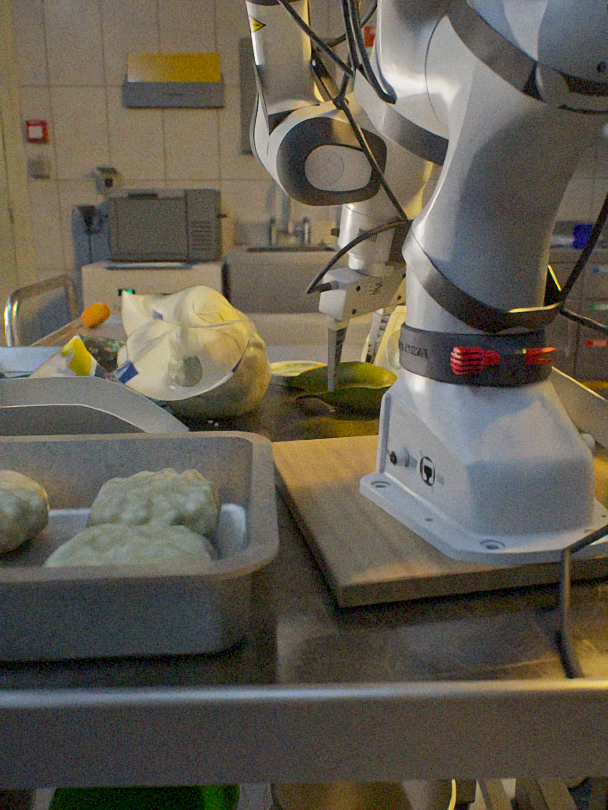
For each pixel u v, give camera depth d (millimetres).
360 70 639
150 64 3313
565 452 542
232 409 922
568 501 538
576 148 520
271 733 363
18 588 421
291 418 935
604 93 478
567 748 369
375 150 760
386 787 1272
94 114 3368
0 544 551
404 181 794
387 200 806
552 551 518
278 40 796
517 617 486
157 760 366
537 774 373
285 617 488
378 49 595
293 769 369
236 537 603
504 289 567
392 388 632
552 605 500
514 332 579
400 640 462
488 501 530
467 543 528
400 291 920
